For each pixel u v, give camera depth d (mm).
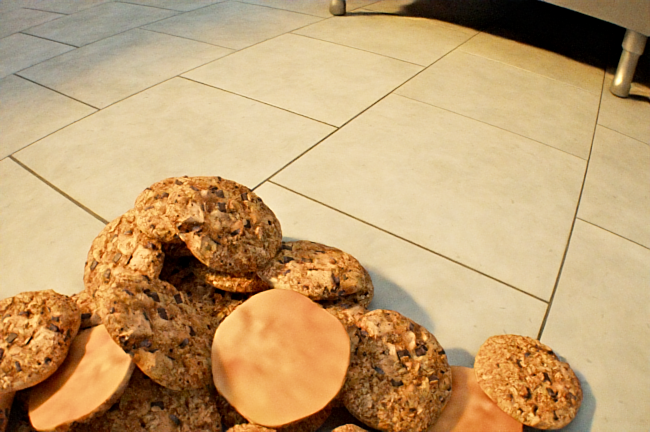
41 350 271
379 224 480
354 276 359
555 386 309
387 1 1290
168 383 264
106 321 261
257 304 315
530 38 1105
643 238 477
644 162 623
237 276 360
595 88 857
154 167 548
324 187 527
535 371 320
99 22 1072
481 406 304
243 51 881
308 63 837
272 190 520
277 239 370
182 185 358
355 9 1187
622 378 331
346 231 469
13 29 1078
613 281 422
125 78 769
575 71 929
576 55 1035
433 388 298
